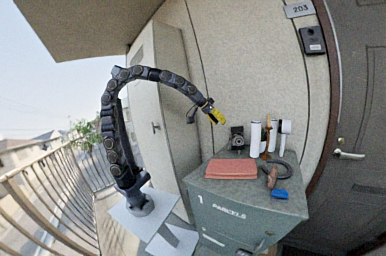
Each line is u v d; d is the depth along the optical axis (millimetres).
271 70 327
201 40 508
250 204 199
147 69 316
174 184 717
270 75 342
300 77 230
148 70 318
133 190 376
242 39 348
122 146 448
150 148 805
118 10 419
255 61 365
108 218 861
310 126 255
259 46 309
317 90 186
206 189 302
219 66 517
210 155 776
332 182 164
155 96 555
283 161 295
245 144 562
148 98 616
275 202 167
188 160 743
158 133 641
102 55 1101
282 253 255
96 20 399
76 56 715
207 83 615
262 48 304
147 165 1014
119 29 716
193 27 495
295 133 327
